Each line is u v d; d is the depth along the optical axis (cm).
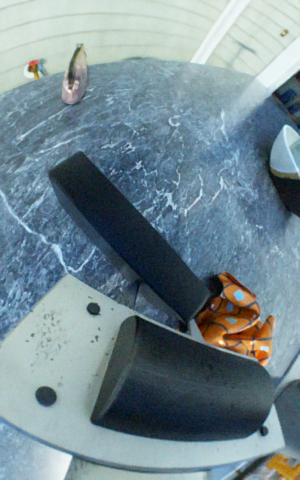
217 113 31.2
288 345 26.9
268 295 26.2
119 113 23.6
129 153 22.8
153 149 24.0
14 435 10.2
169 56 87.3
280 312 26.9
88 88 23.1
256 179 30.2
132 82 26.1
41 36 35.4
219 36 68.4
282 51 47.1
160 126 25.3
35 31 31.0
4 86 48.9
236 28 54.5
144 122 24.6
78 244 19.0
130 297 12.4
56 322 5.5
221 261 24.0
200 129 28.0
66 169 11.6
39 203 18.4
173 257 12.7
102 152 21.7
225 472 16.0
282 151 23.9
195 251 23.0
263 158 33.1
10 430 10.4
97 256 19.4
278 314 26.6
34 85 20.3
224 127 30.6
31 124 19.3
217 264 23.7
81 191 11.6
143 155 23.3
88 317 6.5
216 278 23.3
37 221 18.0
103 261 19.5
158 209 22.5
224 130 30.3
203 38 73.7
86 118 21.9
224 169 27.6
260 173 31.2
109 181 12.3
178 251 22.3
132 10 39.4
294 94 130.8
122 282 19.7
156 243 12.6
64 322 5.7
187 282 12.7
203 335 16.3
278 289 27.4
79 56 15.9
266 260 27.2
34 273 17.0
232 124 32.0
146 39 64.7
